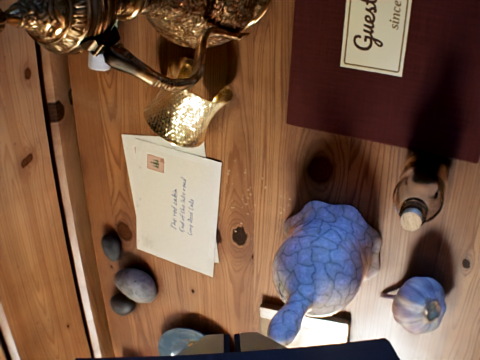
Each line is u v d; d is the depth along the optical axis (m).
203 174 0.535
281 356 0.131
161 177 0.561
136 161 0.568
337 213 0.474
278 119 0.475
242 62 0.468
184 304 0.628
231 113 0.494
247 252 0.552
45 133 0.573
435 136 0.391
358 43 0.390
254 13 0.396
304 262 0.430
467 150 0.384
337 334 0.530
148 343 0.694
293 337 0.384
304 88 0.425
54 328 0.638
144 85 0.526
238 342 0.180
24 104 0.535
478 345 0.473
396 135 0.406
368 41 0.386
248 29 0.453
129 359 0.132
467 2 0.342
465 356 0.484
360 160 0.456
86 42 0.268
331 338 0.536
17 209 0.551
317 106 0.426
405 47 0.375
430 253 0.460
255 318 0.586
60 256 0.631
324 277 0.423
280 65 0.454
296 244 0.444
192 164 0.536
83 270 0.677
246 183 0.518
